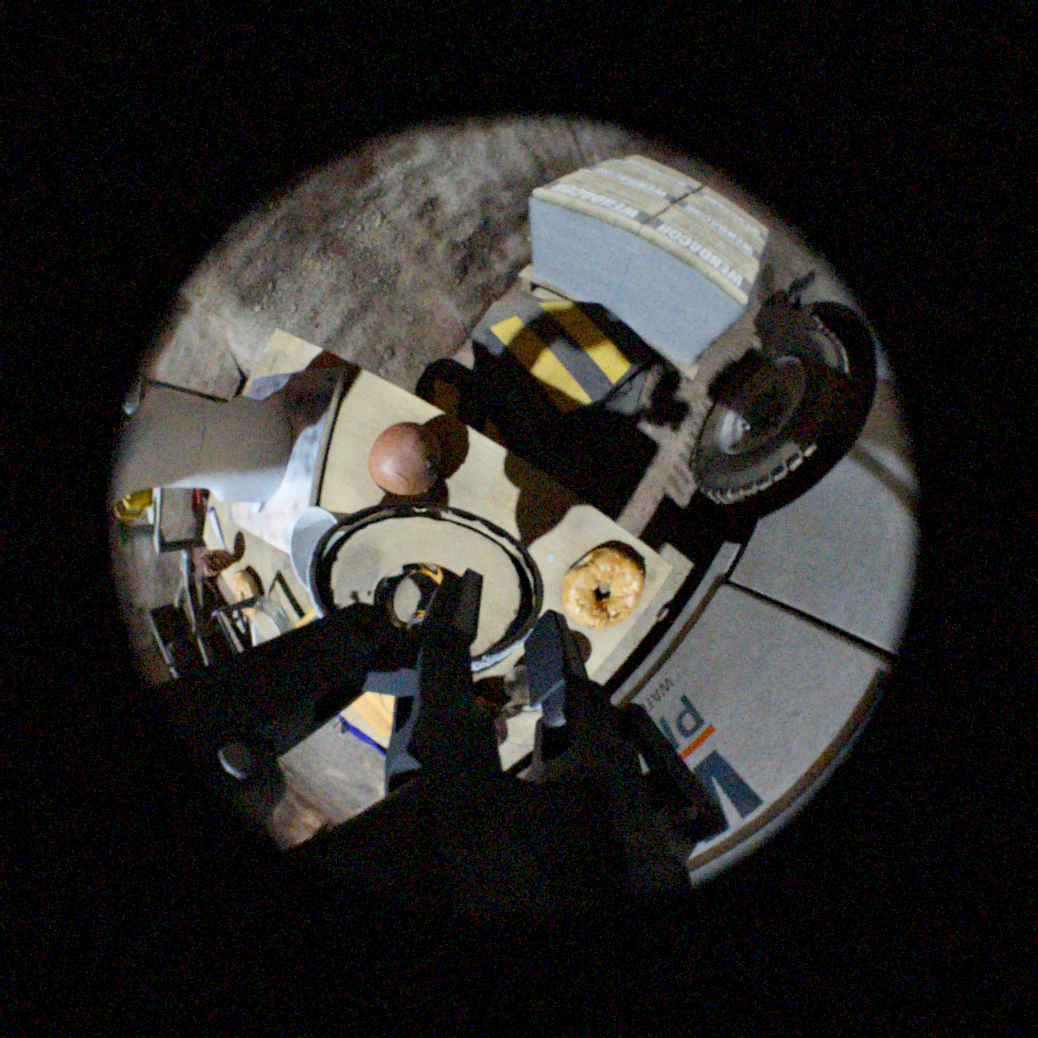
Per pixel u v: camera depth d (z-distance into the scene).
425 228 0.596
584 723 0.053
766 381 0.604
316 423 0.277
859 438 0.175
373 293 0.683
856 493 0.179
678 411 0.997
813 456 0.329
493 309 0.842
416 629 0.061
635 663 1.077
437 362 0.647
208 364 0.933
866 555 0.137
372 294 0.683
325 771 1.374
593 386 0.738
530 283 0.926
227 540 0.330
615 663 0.681
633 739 0.057
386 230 0.520
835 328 0.344
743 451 0.612
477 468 0.280
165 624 0.686
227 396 1.219
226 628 0.207
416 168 0.342
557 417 0.754
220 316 0.336
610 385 0.733
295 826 1.074
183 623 0.867
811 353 0.321
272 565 0.317
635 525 1.045
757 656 0.272
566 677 0.073
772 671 0.227
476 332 0.853
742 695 0.252
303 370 0.293
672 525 1.030
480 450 0.279
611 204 0.400
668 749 0.052
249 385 0.308
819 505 0.266
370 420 0.287
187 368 0.758
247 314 0.382
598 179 0.386
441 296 0.853
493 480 0.279
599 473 1.046
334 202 0.292
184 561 0.762
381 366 0.888
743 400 0.742
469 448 0.279
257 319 0.428
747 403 0.709
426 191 0.460
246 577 0.304
